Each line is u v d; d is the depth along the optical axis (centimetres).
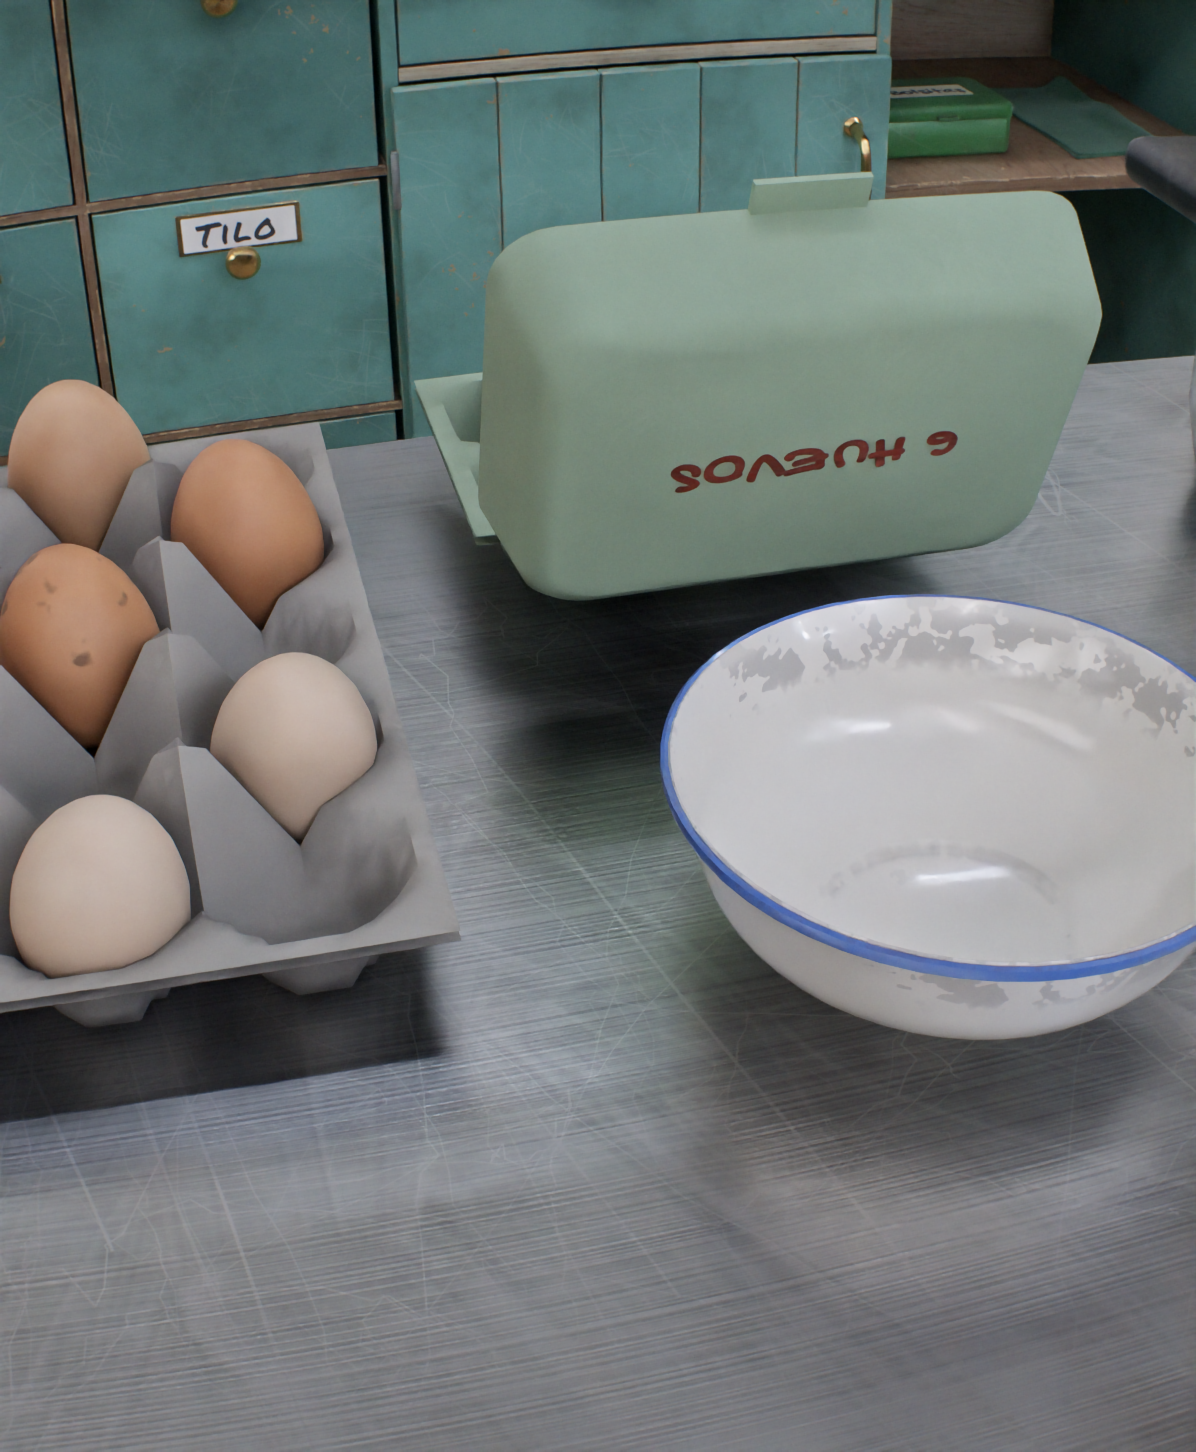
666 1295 32.8
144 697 43.6
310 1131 36.4
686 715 39.7
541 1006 39.3
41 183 160.0
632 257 40.9
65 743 44.1
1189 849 39.4
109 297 168.2
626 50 166.4
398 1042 38.5
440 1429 30.4
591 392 40.9
